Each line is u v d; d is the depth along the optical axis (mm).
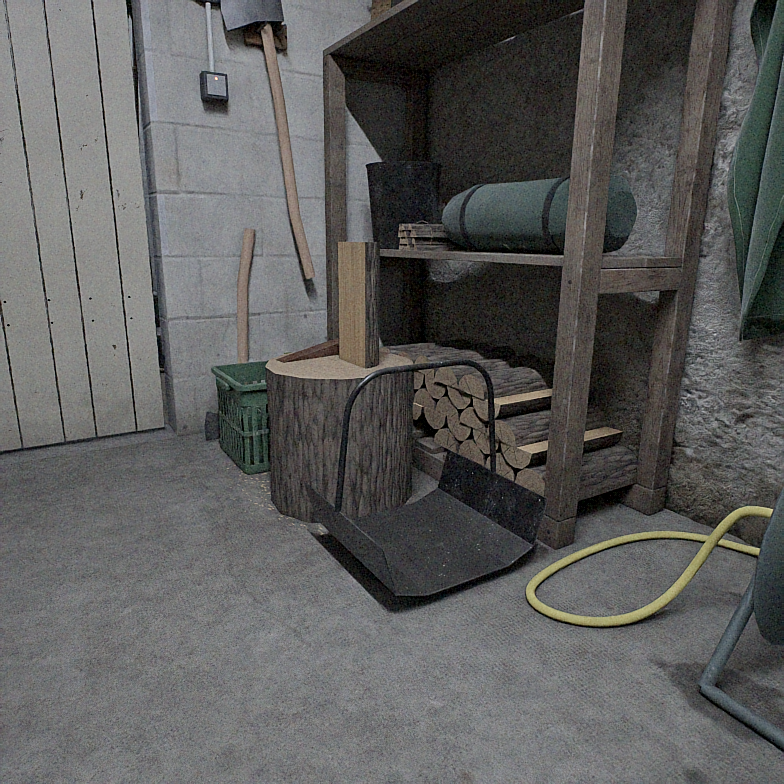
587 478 1418
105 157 1794
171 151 1812
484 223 1542
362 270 1377
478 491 1369
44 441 1879
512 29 1664
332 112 1947
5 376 1784
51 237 1767
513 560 1192
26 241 1736
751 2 1197
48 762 763
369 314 1401
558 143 1656
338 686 897
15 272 1739
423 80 2094
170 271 1889
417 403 1779
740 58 1230
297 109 1986
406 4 1514
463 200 1617
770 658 967
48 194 1739
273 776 746
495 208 1502
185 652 968
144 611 1072
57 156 1730
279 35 1882
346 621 1050
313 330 2196
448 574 1150
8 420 1814
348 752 782
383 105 2145
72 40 1688
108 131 1783
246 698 872
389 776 748
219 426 1988
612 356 1587
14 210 1705
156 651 969
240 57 1858
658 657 967
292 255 2090
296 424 1362
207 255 1938
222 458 1819
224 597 1116
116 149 1805
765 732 804
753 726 817
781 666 949
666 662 955
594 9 1046
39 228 1746
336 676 918
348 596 1123
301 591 1138
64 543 1307
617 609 1092
